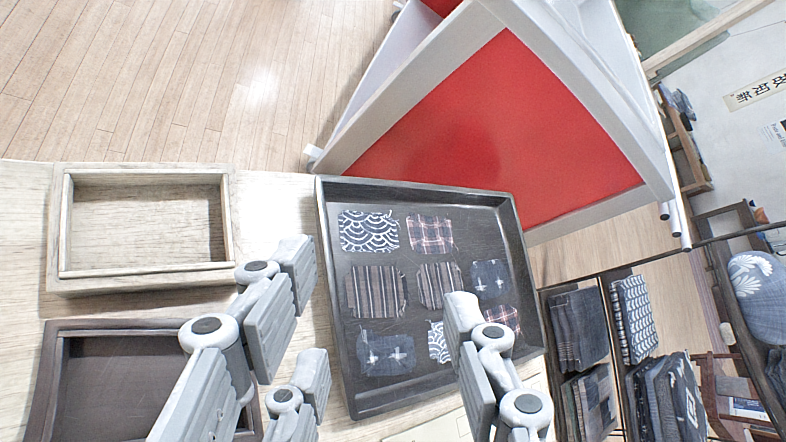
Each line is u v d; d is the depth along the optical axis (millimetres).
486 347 116
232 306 101
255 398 255
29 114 799
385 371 353
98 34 954
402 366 365
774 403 897
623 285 1355
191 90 1097
